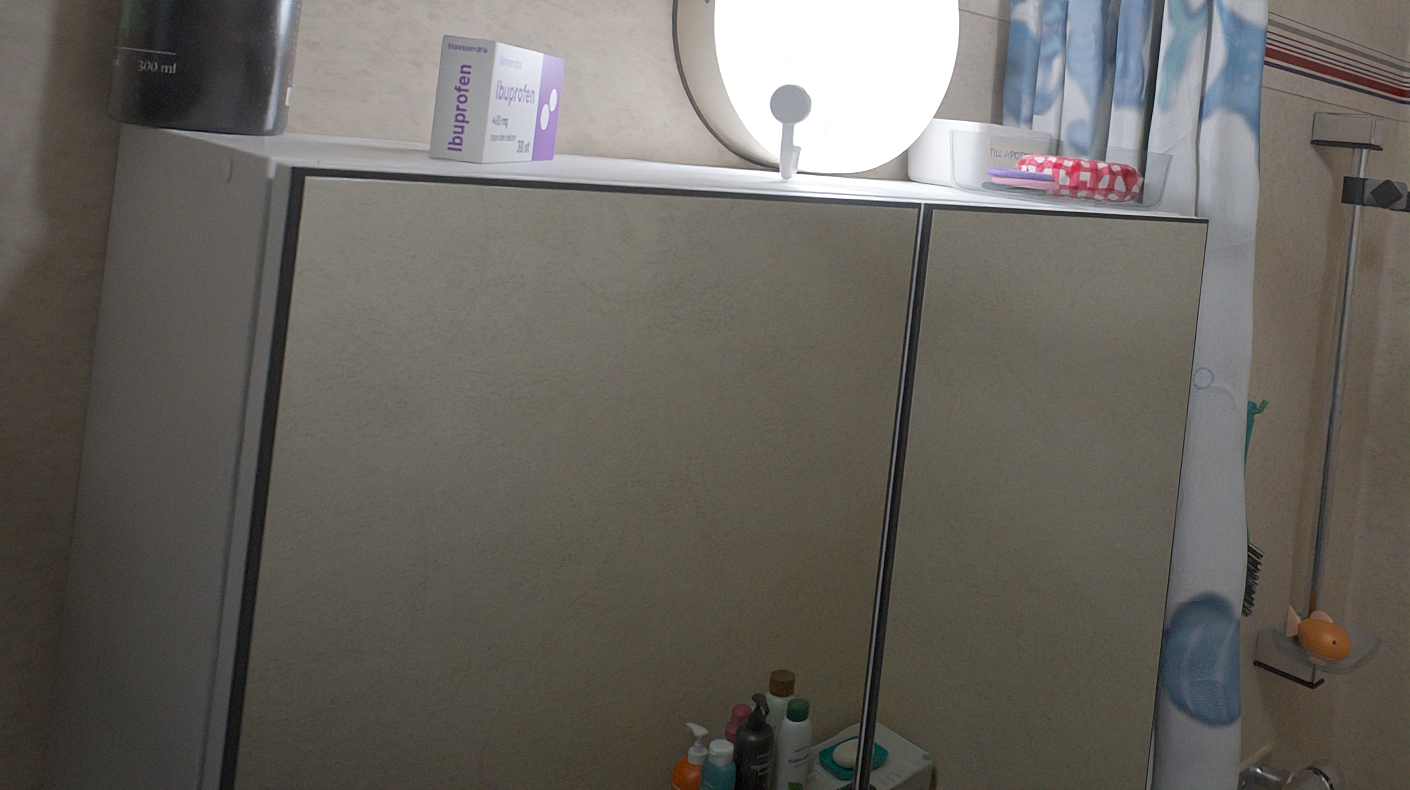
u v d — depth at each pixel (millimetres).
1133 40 862
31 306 494
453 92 476
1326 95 1463
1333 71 1474
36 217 493
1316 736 1606
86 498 499
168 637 410
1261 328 1378
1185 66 850
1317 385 1514
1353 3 1505
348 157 424
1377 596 1631
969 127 830
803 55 697
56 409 503
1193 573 837
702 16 703
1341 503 1608
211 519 390
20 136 487
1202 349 840
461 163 465
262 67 491
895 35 750
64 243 501
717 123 738
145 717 420
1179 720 837
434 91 616
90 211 507
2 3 479
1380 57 1587
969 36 938
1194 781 834
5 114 482
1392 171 1653
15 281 489
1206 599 837
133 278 478
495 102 483
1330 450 1396
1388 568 1624
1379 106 1597
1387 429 1641
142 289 467
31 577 501
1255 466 1395
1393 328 1647
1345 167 1527
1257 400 1385
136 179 487
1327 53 1457
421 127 612
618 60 698
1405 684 1596
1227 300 846
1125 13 864
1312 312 1484
